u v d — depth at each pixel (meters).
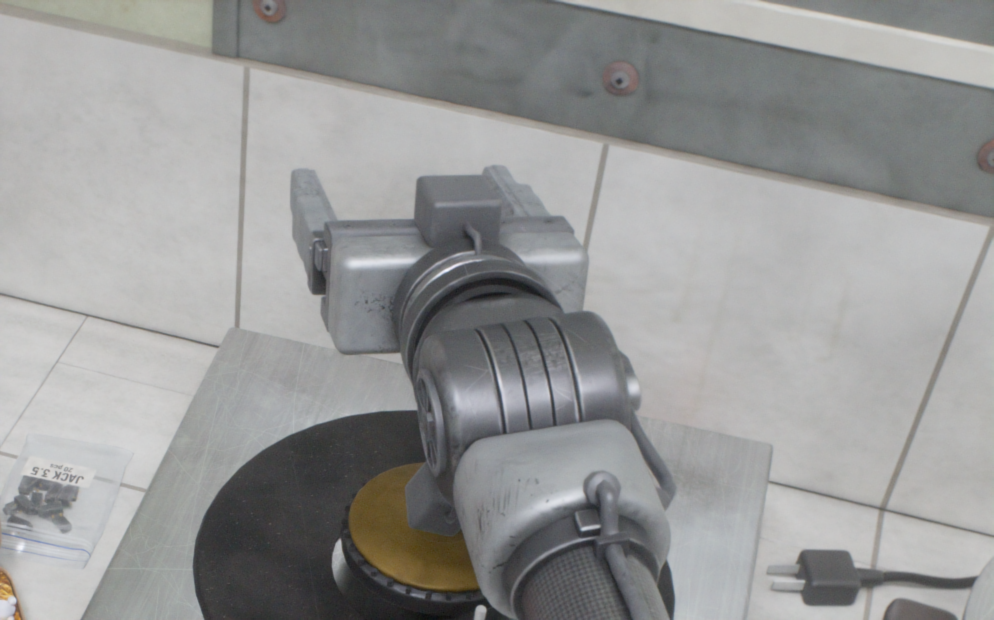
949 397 1.009
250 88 1.011
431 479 0.799
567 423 0.687
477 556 0.665
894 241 0.954
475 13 0.945
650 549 0.650
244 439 0.958
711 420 1.069
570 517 0.646
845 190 0.945
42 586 1.000
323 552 0.902
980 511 1.054
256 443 0.956
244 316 1.125
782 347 1.020
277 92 1.008
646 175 0.972
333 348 1.120
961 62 0.880
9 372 1.123
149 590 0.880
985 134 0.904
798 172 0.950
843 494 1.076
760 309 1.007
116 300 1.148
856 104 0.914
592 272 1.025
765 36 0.902
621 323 1.042
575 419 0.687
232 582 0.882
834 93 0.914
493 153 0.992
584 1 0.918
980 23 0.868
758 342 1.022
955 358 0.991
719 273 1.000
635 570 0.639
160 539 0.904
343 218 1.052
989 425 1.013
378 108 0.995
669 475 0.694
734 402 1.055
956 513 1.061
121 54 1.022
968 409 1.010
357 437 0.959
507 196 0.889
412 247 0.796
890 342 0.996
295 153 1.032
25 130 1.079
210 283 1.115
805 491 1.097
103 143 1.068
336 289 0.797
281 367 1.000
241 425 0.966
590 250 1.015
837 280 0.980
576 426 0.680
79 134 1.069
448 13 0.949
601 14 0.924
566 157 0.980
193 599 0.877
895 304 0.979
